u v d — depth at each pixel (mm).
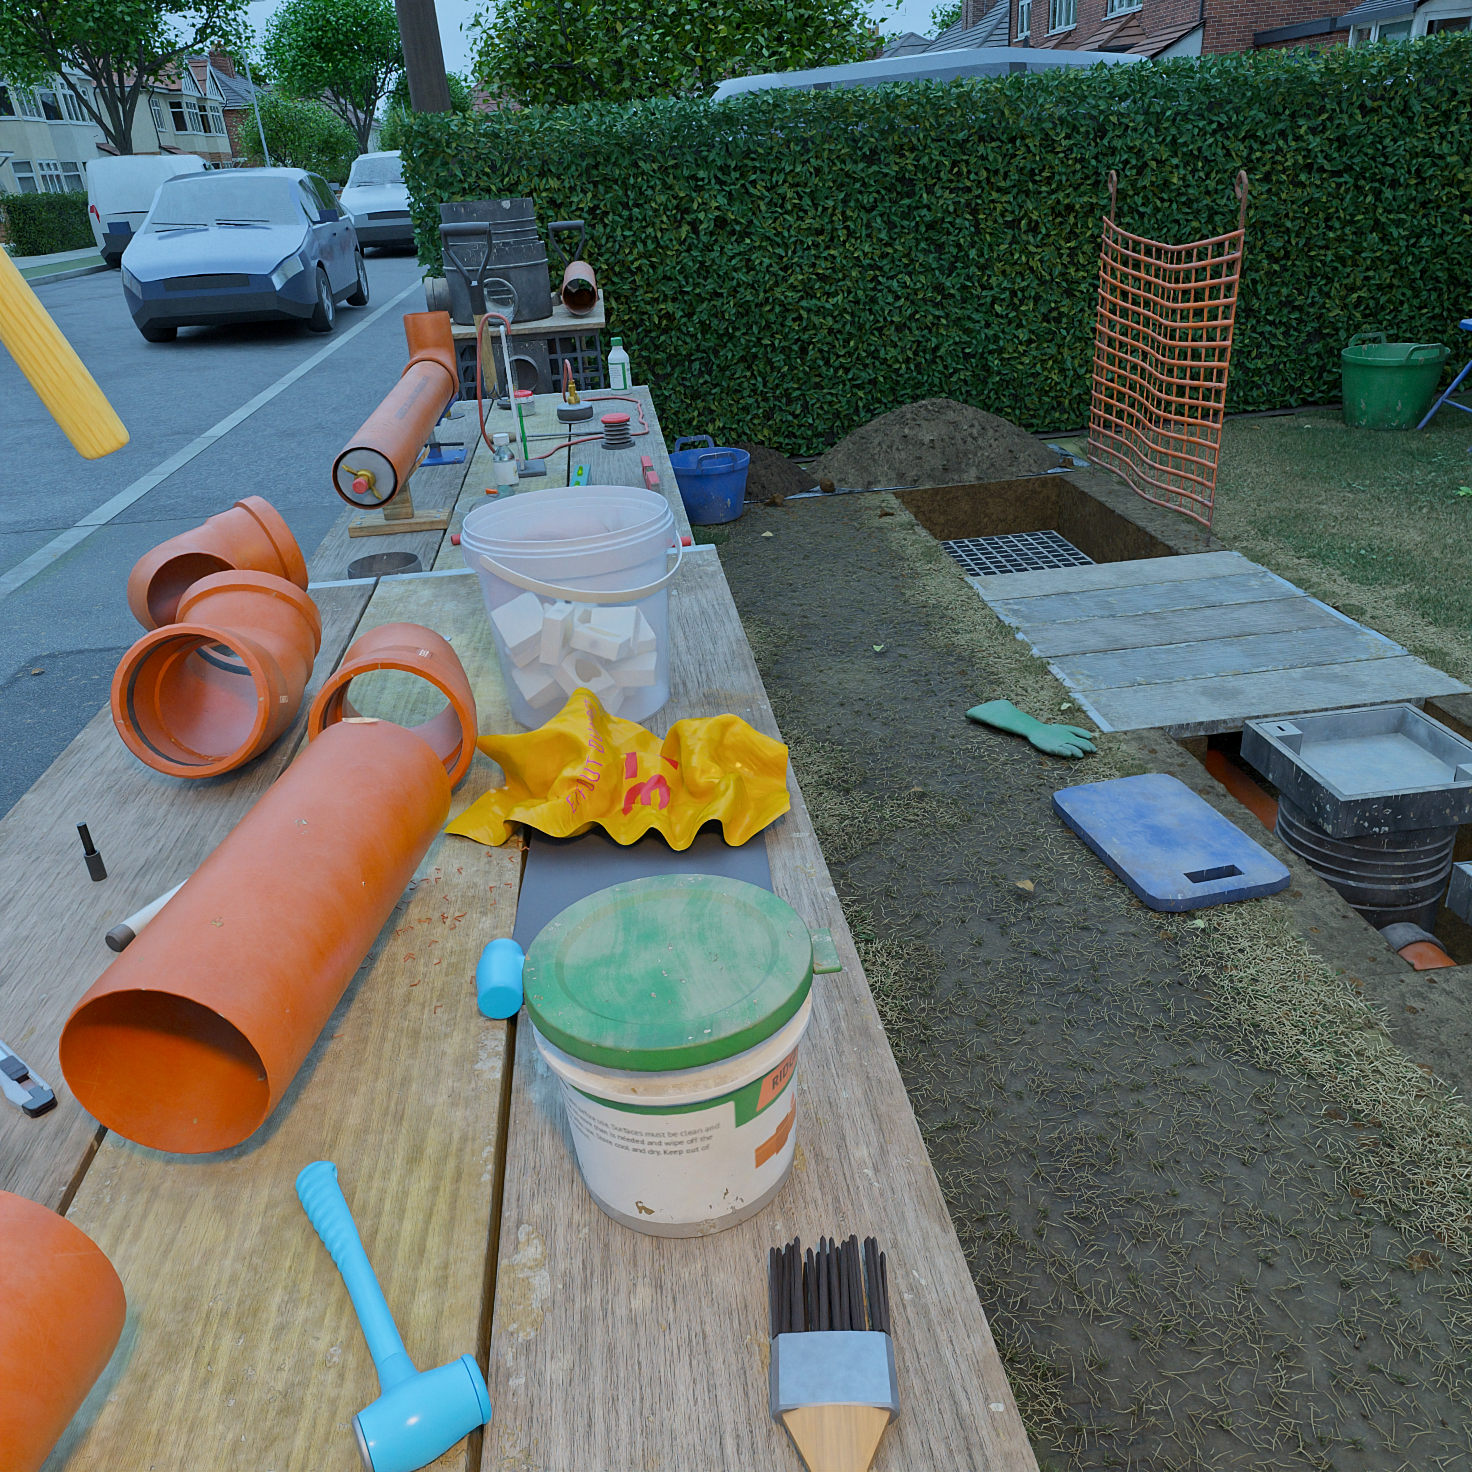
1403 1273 1453
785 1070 577
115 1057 647
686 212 4982
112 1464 509
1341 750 2634
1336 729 2667
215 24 26755
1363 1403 1304
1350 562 3651
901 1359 524
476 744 1012
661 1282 567
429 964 806
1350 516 4076
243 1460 506
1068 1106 1721
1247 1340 1386
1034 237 5144
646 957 585
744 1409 509
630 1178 574
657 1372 526
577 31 9604
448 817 989
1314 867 2524
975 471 4867
